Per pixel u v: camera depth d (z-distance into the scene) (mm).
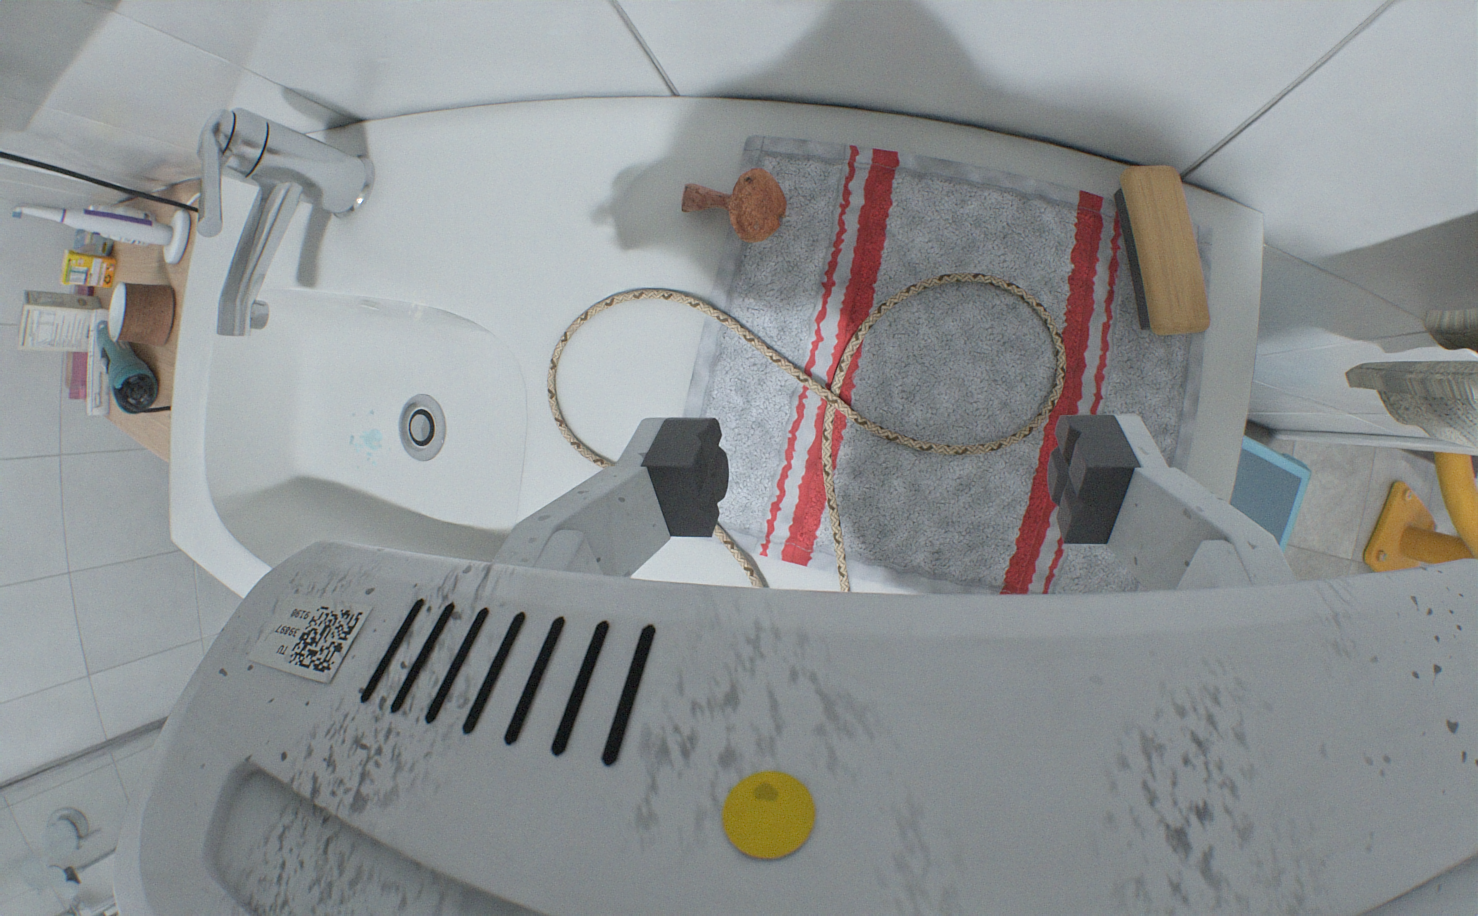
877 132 269
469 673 55
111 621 865
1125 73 174
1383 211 156
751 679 50
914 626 52
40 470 662
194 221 497
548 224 315
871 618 54
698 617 57
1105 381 246
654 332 303
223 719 51
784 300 282
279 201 285
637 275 303
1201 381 237
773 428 287
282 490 508
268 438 500
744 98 287
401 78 289
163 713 1005
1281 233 234
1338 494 850
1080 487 79
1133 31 147
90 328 556
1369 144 125
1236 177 207
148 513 984
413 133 338
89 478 802
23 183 384
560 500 90
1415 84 79
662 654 54
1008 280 255
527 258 319
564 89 304
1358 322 282
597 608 60
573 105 307
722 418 293
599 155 305
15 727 516
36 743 569
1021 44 183
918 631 51
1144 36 147
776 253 281
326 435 535
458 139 329
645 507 98
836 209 273
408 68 276
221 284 406
